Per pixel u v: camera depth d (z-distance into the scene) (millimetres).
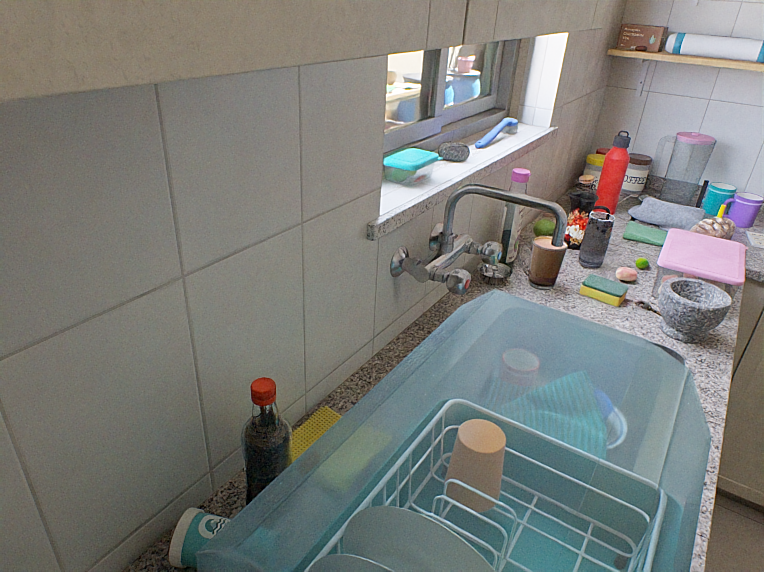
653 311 1266
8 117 411
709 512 782
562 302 1290
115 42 156
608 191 1776
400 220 957
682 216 1691
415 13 279
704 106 1914
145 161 519
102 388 557
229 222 635
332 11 227
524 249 1543
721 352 1142
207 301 645
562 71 1537
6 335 459
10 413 483
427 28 295
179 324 619
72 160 461
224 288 662
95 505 597
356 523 534
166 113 522
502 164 1310
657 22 1894
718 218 1539
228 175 612
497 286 1342
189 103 540
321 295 848
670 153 2028
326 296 861
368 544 524
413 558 483
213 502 752
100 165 483
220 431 741
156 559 675
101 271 516
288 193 708
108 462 593
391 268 1013
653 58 1763
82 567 608
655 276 1437
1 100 136
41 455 522
